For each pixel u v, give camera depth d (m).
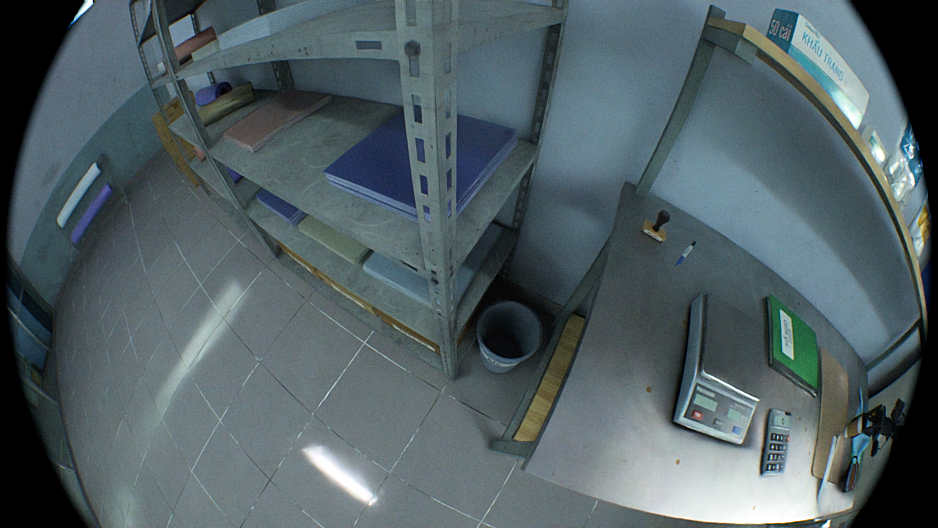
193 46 0.713
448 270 0.492
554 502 0.891
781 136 0.333
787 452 0.251
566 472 0.321
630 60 0.461
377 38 0.207
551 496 0.908
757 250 0.557
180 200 1.864
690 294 0.487
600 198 0.784
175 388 0.978
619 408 0.371
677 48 0.377
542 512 0.867
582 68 0.537
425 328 0.848
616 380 0.397
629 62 0.466
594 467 0.322
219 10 0.741
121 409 0.741
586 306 1.194
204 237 1.602
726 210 0.560
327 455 0.965
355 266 0.962
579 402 0.380
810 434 0.249
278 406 1.057
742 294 0.488
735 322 0.384
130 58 1.087
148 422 0.792
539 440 0.352
